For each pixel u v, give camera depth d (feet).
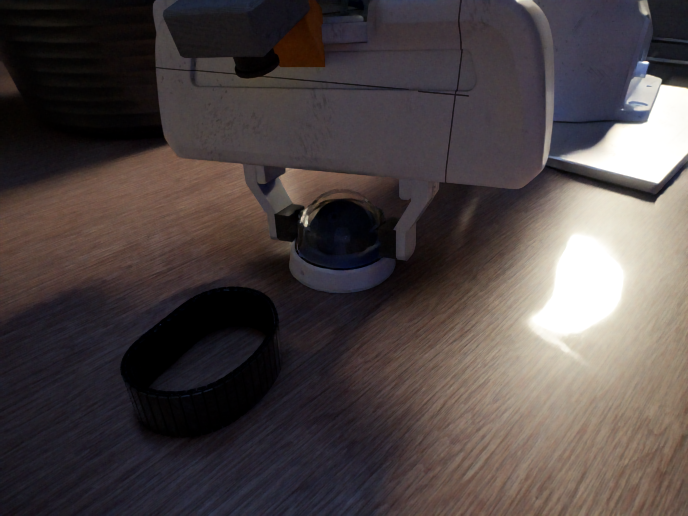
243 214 1.090
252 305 0.742
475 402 0.645
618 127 1.444
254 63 0.574
